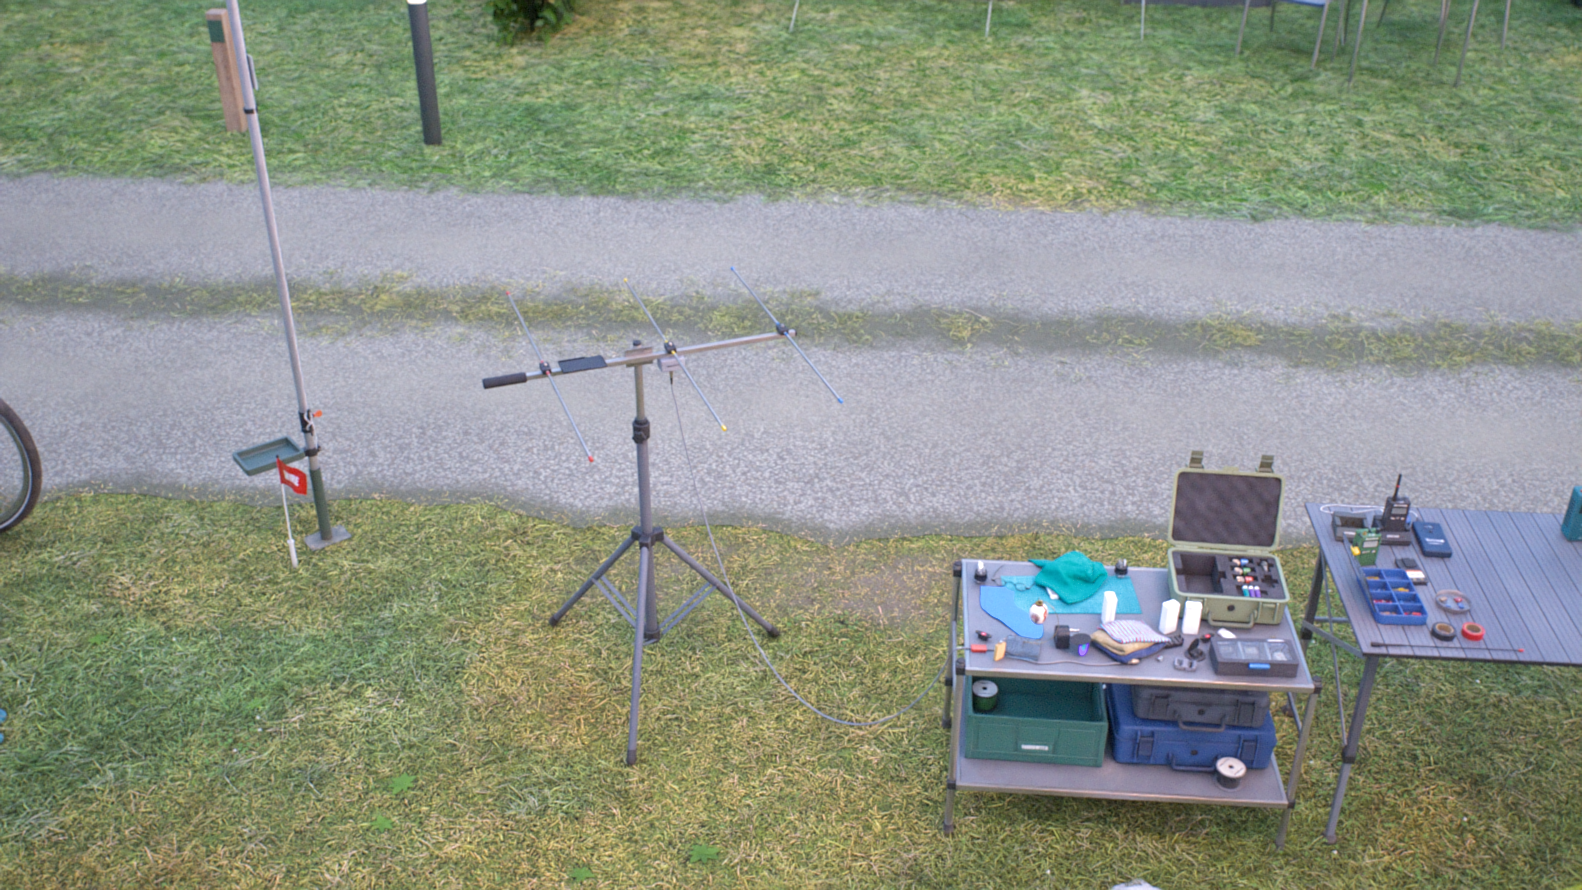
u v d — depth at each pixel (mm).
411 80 10119
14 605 5188
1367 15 11715
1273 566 4268
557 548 5505
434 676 4883
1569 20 11600
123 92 9883
